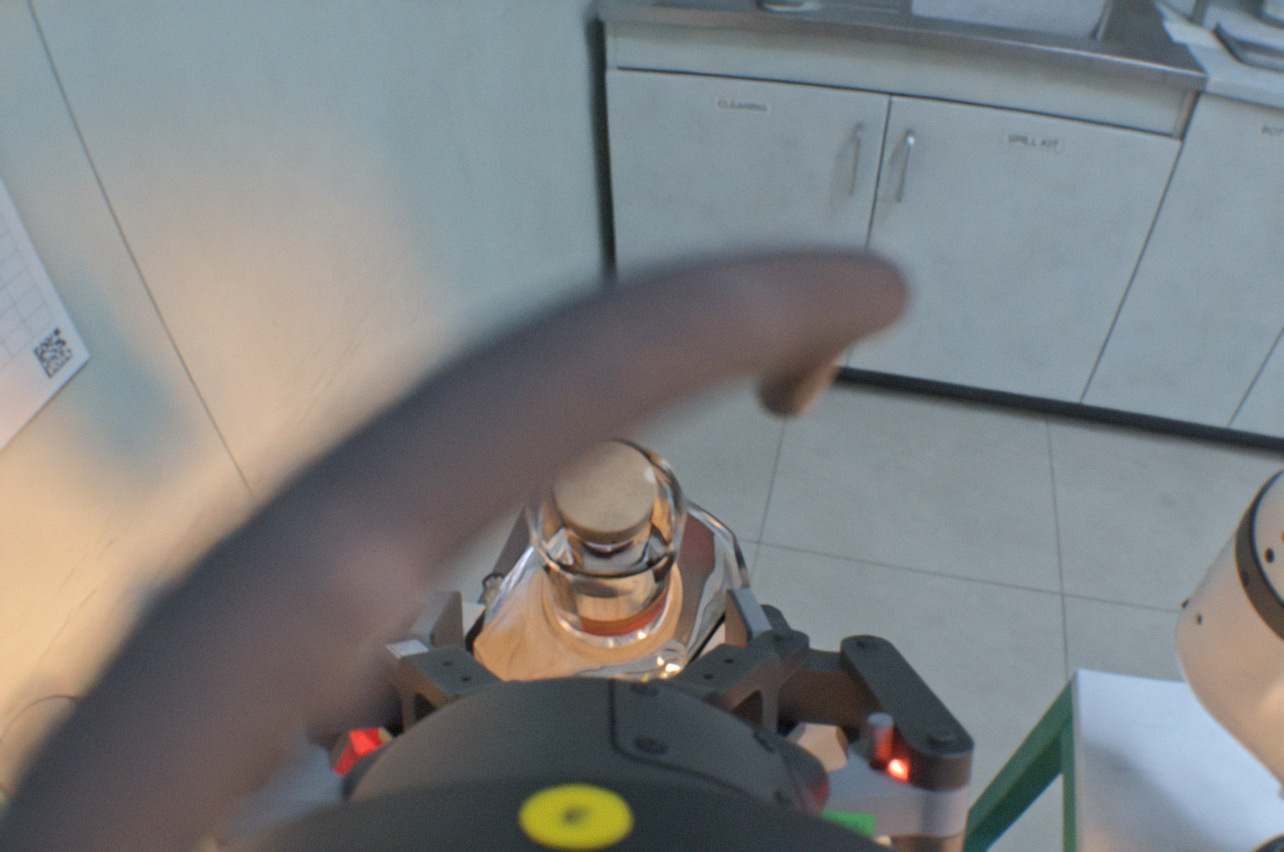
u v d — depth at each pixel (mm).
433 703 156
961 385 1912
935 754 136
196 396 698
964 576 1585
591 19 1519
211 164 664
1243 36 1388
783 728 187
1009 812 810
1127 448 1814
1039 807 1249
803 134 1518
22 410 507
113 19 523
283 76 731
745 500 1739
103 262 568
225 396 737
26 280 494
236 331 738
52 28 473
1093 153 1389
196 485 714
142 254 607
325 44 781
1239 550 410
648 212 1723
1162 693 637
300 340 840
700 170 1625
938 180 1510
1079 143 1384
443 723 105
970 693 1406
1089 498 1713
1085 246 1517
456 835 55
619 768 88
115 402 604
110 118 545
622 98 1556
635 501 171
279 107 735
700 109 1534
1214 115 1274
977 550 1629
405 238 1016
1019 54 1298
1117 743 609
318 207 829
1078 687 649
